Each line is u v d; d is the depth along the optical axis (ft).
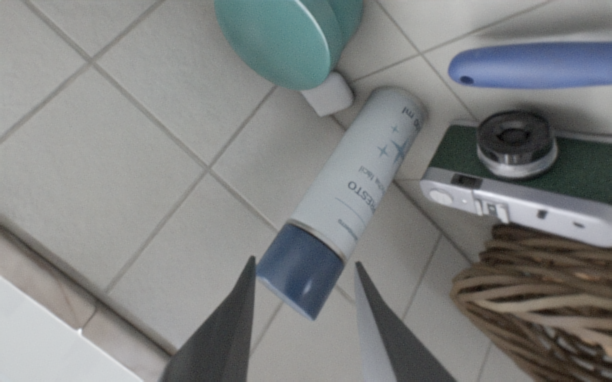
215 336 0.419
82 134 1.043
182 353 0.397
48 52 1.041
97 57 1.093
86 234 1.007
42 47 1.037
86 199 1.021
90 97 1.067
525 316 0.943
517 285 0.981
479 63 0.719
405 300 1.409
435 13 0.822
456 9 0.784
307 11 0.787
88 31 1.095
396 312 1.383
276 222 1.243
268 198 1.245
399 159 1.002
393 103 1.045
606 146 0.766
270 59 1.021
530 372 1.232
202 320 1.095
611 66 0.575
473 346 1.512
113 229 1.037
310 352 1.218
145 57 1.151
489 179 0.846
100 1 1.123
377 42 0.992
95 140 1.054
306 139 1.344
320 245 0.857
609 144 0.766
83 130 1.046
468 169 0.891
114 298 1.010
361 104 1.241
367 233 1.387
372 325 0.451
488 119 0.864
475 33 0.798
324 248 0.855
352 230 0.894
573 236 0.756
